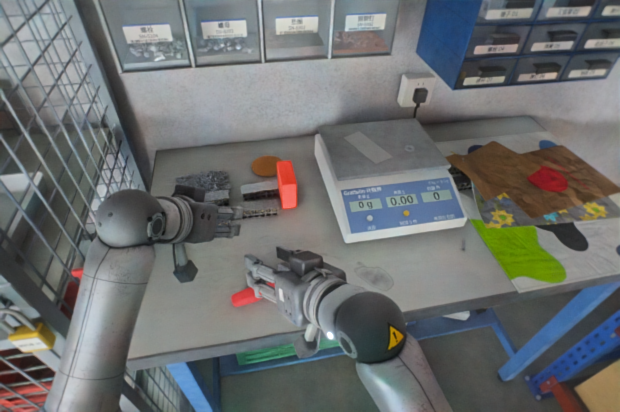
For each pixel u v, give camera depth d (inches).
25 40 30.34
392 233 30.82
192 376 31.31
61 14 29.56
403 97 40.06
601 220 33.67
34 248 24.87
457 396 53.59
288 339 25.91
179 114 37.84
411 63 38.82
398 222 30.63
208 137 40.44
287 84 37.83
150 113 37.13
